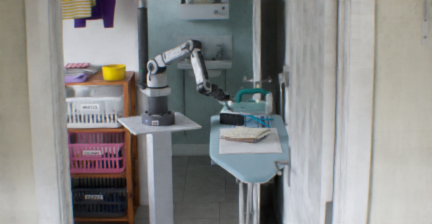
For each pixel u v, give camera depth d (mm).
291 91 2774
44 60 1925
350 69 1931
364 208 2016
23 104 1968
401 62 1936
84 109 4757
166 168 3913
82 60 5089
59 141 2016
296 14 2661
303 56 2454
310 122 2358
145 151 5228
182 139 6485
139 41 3850
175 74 6349
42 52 1918
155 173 3897
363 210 2018
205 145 6486
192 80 6360
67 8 4554
